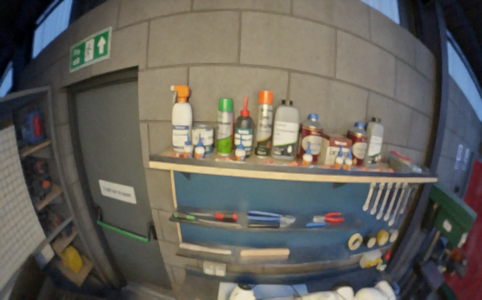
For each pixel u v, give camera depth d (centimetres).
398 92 59.5
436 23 33.6
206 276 99.3
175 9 57.8
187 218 72.3
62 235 89.4
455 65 51.9
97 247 115.8
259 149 66.3
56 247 77.3
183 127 65.5
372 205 77.5
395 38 50.7
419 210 69.0
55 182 95.0
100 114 89.4
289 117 61.5
